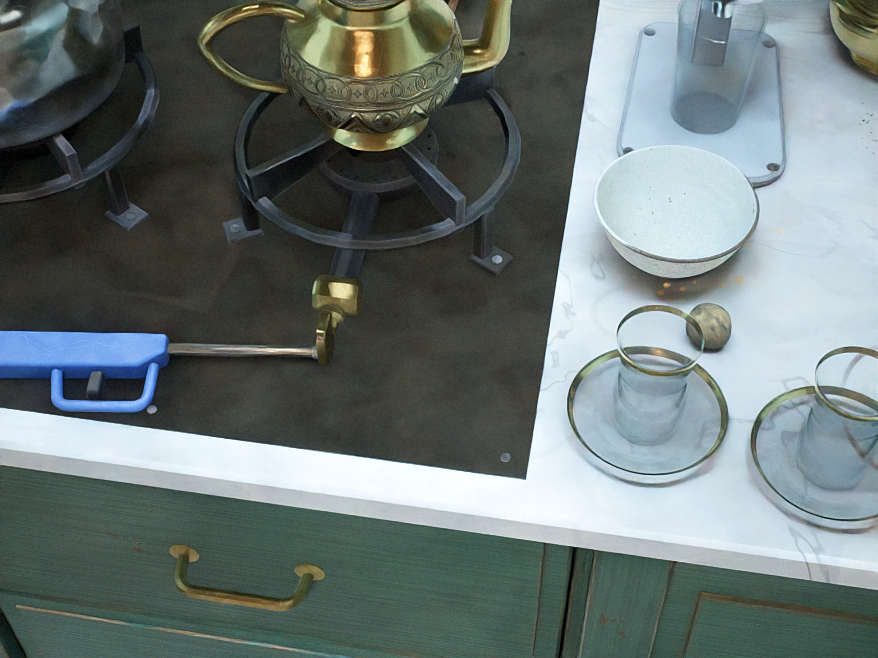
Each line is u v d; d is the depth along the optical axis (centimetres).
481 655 109.8
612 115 114.0
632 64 118.2
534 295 101.0
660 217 104.0
